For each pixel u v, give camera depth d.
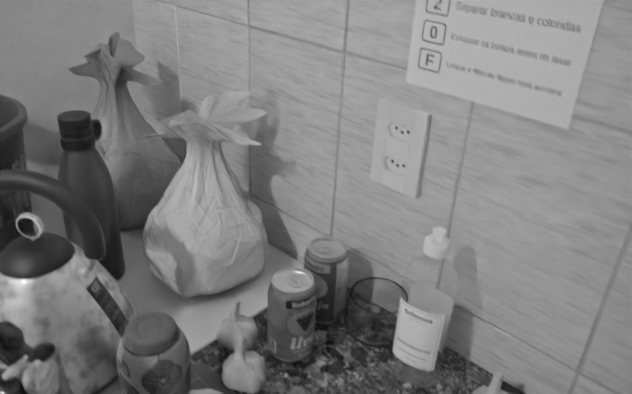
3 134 0.768
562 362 0.690
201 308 0.869
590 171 0.589
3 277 0.648
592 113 0.569
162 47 1.077
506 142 0.645
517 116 0.626
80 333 0.667
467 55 0.642
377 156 0.774
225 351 0.777
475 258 0.728
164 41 1.066
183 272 0.821
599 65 0.550
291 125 0.892
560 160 0.608
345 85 0.787
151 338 0.608
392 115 0.733
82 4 1.033
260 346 0.789
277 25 0.841
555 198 0.626
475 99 0.652
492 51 0.619
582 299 0.643
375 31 0.721
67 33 1.032
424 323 0.683
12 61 0.979
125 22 1.107
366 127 0.785
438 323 0.677
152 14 1.065
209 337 0.814
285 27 0.831
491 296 0.730
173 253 0.826
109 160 0.955
